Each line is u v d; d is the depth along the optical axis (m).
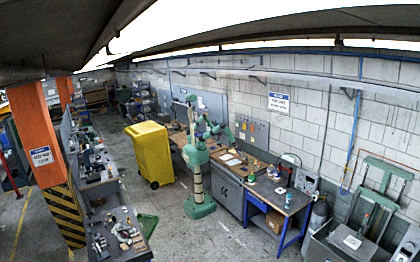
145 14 0.301
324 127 2.192
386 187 1.616
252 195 2.860
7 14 0.372
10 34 0.540
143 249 2.128
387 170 1.487
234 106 3.667
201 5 0.179
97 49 0.900
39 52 1.109
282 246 2.567
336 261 1.673
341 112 1.946
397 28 0.856
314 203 2.552
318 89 2.135
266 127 3.064
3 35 0.522
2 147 4.895
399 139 1.428
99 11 0.573
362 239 1.666
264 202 2.679
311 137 2.397
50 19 0.523
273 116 2.904
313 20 1.031
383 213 1.669
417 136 1.266
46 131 2.523
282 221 2.830
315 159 2.412
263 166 3.209
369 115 1.664
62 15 0.518
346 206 2.098
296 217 2.910
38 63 1.769
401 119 1.377
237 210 3.401
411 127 1.304
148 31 0.318
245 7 0.171
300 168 2.589
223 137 4.216
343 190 2.110
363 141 1.782
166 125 5.843
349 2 0.126
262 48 2.708
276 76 2.291
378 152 1.649
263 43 1.880
